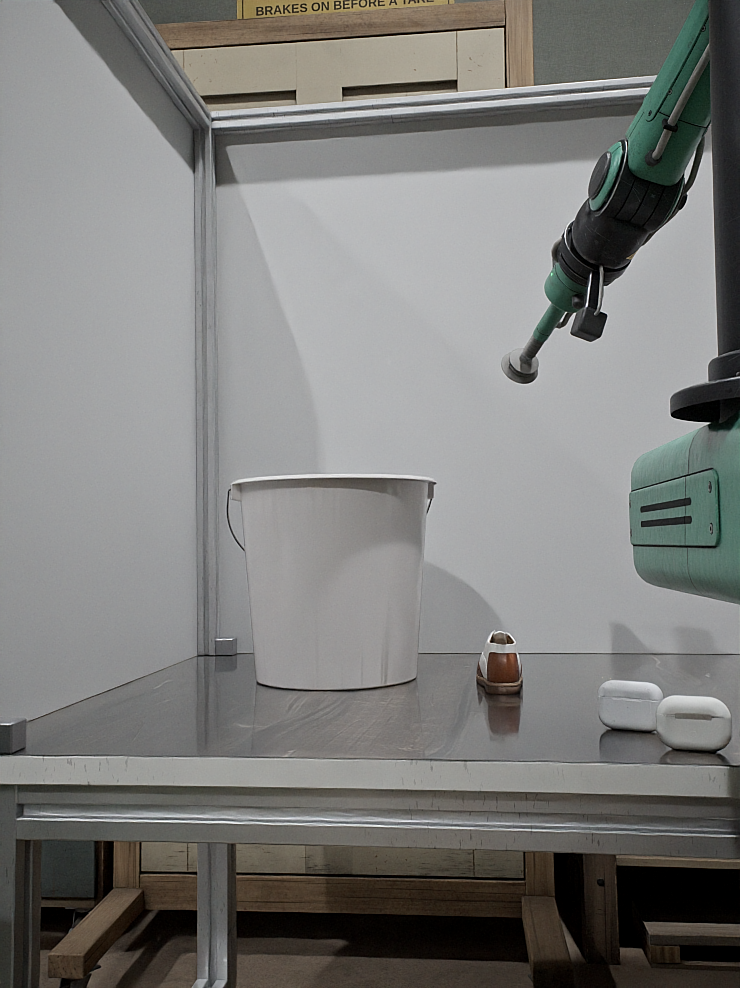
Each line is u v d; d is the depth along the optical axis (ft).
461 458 4.877
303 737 2.793
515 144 4.928
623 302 4.811
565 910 7.333
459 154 4.964
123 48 4.111
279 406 5.020
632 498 1.717
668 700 2.566
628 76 8.218
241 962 6.516
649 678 3.877
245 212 5.102
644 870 7.818
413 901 6.427
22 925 2.697
